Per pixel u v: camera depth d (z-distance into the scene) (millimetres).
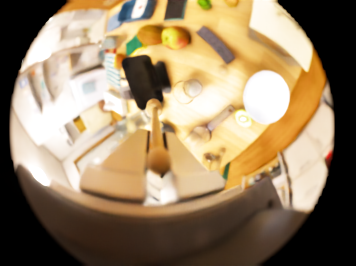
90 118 1878
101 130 2552
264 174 787
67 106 1159
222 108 252
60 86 787
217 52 158
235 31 113
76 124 1564
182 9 121
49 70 432
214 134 314
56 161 1157
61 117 1091
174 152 51
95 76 1120
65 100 1061
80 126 1702
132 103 475
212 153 365
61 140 1370
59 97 896
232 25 106
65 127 1423
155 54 260
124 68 175
